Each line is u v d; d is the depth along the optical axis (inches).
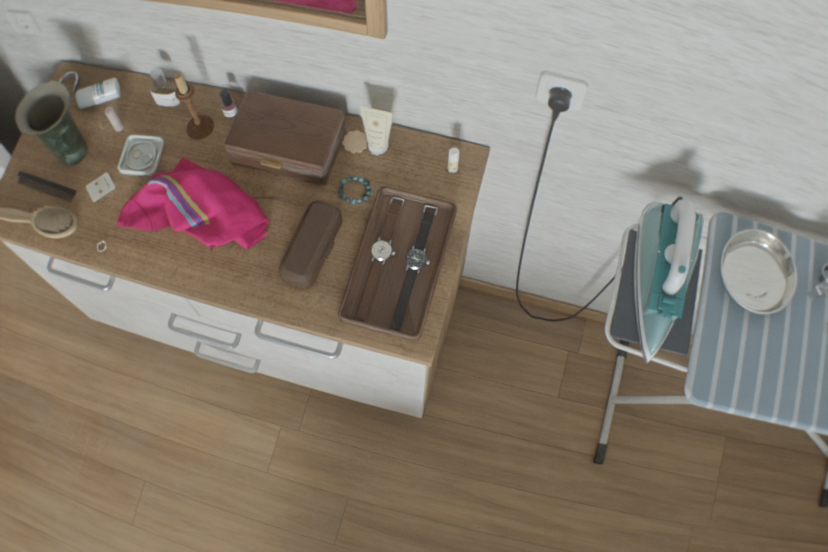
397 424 83.68
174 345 81.06
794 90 42.12
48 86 53.93
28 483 80.36
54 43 61.16
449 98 55.33
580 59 46.81
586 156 57.29
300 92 59.94
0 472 80.66
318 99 60.27
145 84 62.26
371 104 58.96
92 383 84.93
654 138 52.29
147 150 59.76
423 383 63.33
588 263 75.01
